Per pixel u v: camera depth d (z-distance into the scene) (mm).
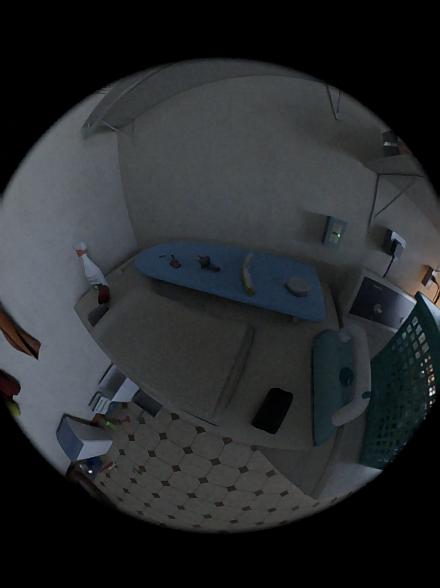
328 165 209
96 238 549
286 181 327
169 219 627
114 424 587
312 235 416
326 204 313
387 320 252
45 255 267
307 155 221
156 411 775
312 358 267
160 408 782
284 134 194
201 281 379
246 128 220
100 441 322
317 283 360
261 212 449
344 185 226
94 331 271
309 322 356
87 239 494
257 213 459
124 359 244
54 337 361
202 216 556
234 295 337
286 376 253
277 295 327
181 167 408
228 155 326
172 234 689
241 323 334
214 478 345
